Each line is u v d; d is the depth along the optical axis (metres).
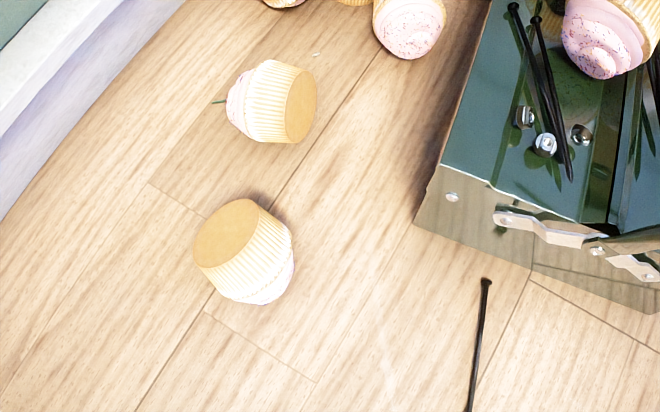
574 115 0.282
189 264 0.351
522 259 0.336
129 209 0.367
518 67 0.288
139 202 0.369
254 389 0.320
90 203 0.369
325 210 0.366
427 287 0.345
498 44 0.294
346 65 0.414
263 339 0.332
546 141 0.266
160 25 0.431
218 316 0.338
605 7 0.244
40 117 0.354
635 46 0.246
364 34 0.426
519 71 0.287
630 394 0.313
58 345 0.329
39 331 0.332
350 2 0.434
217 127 0.392
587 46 0.263
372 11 0.436
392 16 0.373
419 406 0.315
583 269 0.310
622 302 0.331
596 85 0.291
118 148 0.387
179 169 0.379
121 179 0.377
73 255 0.354
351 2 0.434
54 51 0.304
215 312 0.339
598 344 0.327
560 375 0.320
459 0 0.442
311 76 0.358
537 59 0.296
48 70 0.308
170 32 0.430
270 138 0.355
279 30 0.428
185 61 0.417
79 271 0.349
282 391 0.319
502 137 0.270
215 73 0.412
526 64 0.293
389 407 0.315
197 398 0.317
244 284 0.298
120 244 0.357
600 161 0.267
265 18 0.434
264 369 0.325
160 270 0.350
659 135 0.275
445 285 0.345
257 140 0.366
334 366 0.325
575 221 0.258
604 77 0.270
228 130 0.391
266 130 0.346
